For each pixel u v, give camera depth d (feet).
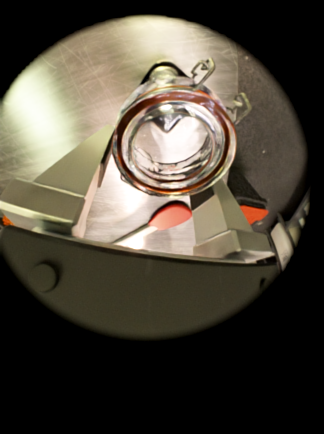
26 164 0.751
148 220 1.024
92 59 0.422
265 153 3.594
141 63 0.426
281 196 4.629
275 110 2.832
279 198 4.703
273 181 4.208
